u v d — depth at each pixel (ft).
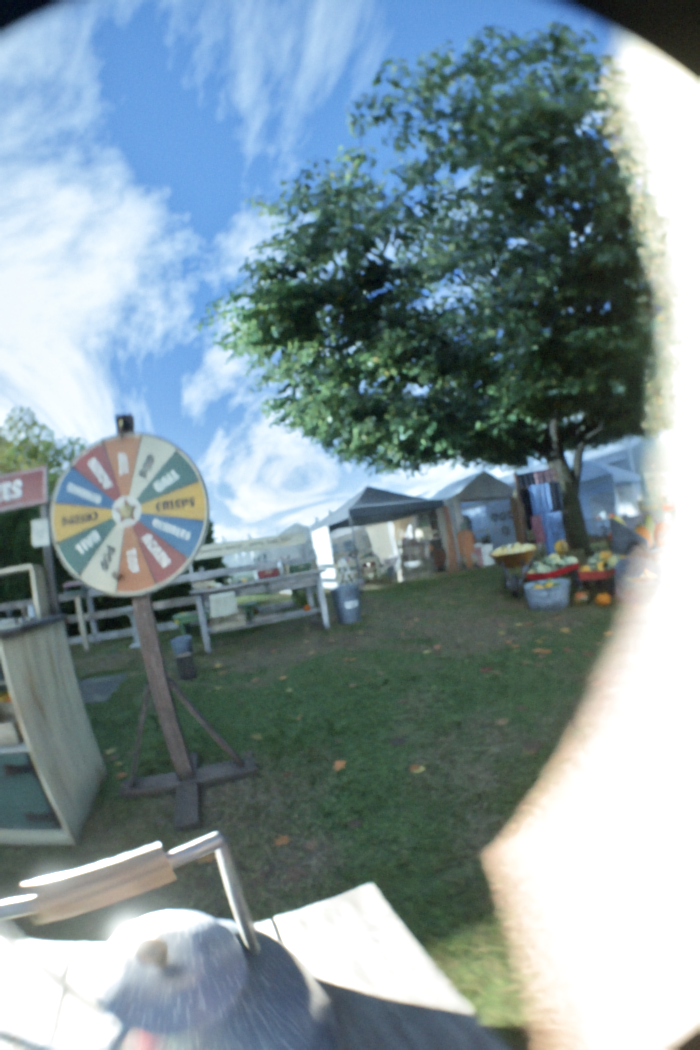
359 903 0.867
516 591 12.982
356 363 17.664
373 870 2.407
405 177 8.409
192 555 4.416
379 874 2.330
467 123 4.767
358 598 15.426
